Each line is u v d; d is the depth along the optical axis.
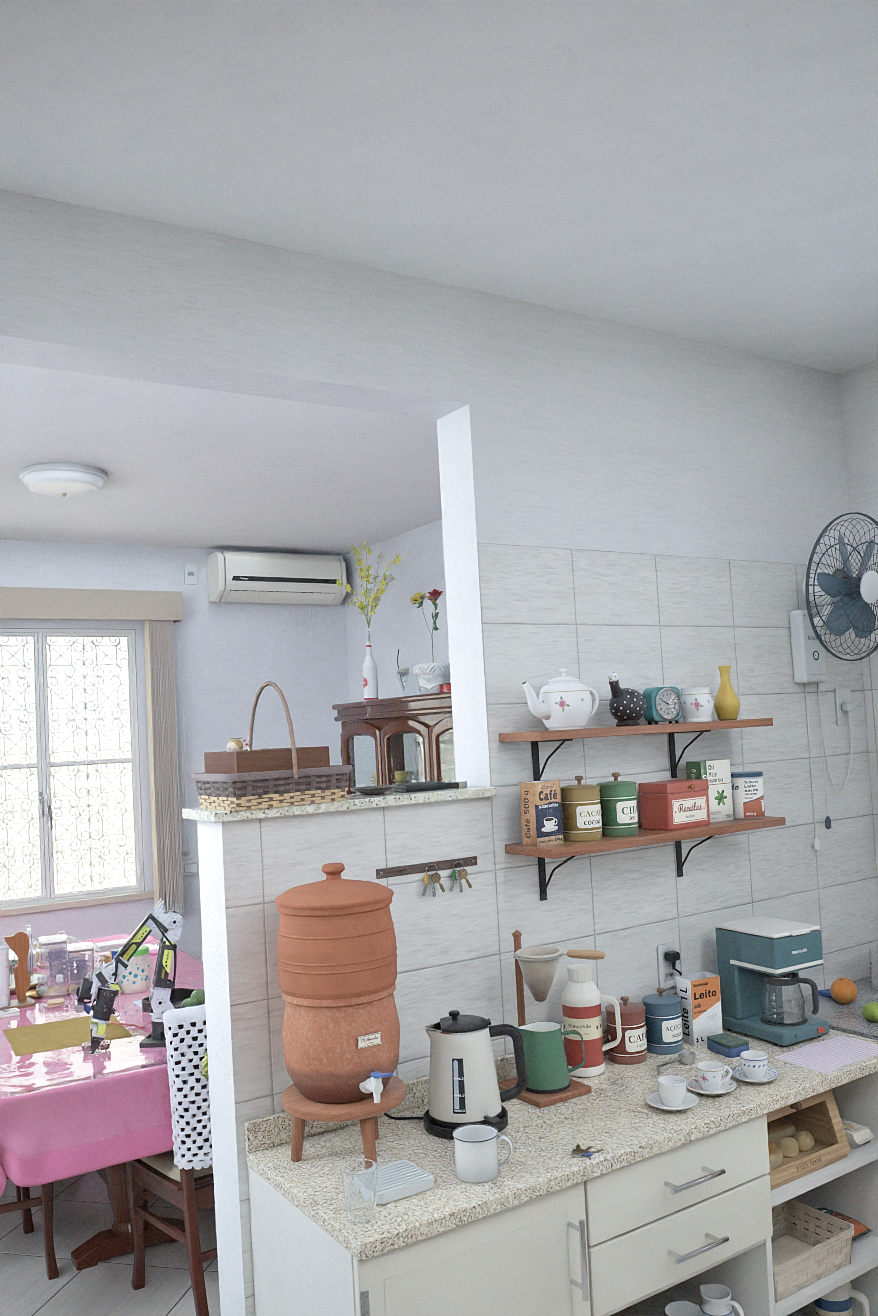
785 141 1.981
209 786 2.204
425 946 2.380
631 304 2.749
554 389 2.727
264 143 1.905
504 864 2.517
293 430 3.733
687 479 2.969
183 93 1.738
